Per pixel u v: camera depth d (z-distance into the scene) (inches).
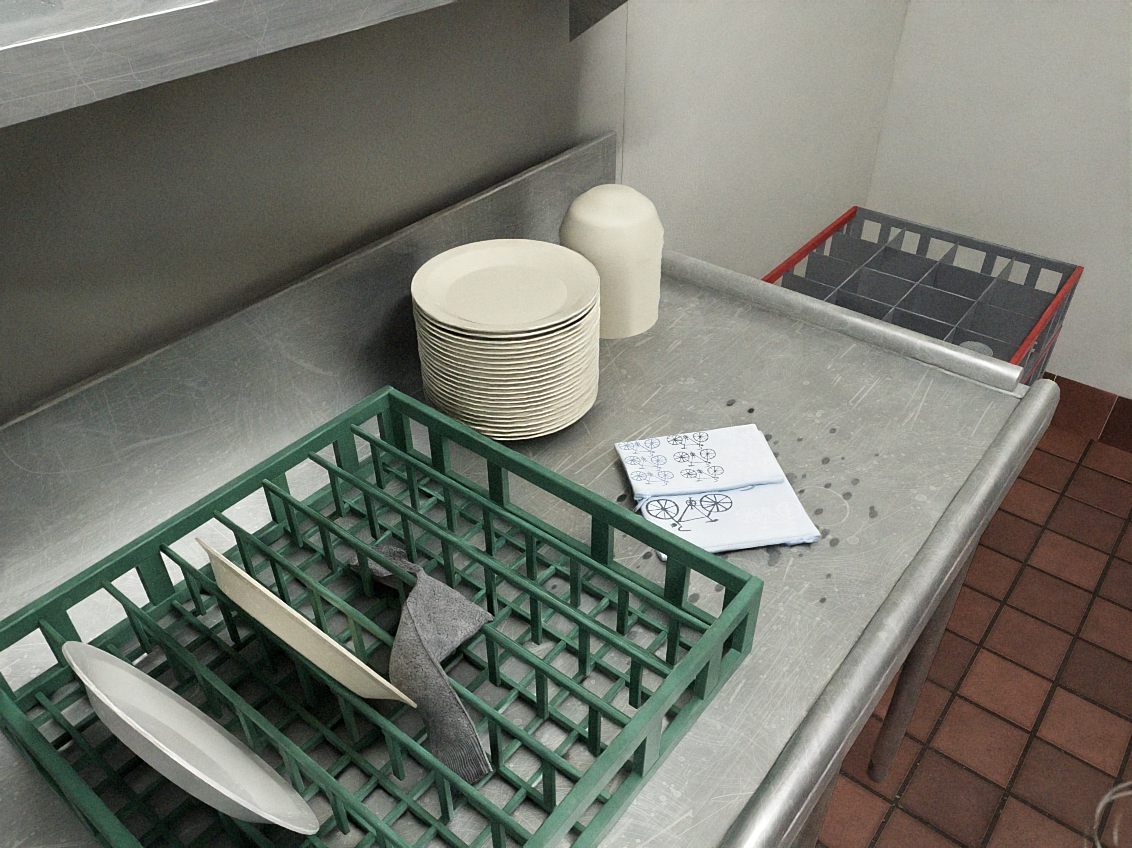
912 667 58.83
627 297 50.56
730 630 30.92
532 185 51.88
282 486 38.39
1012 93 87.54
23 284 33.07
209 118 36.29
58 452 35.19
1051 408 45.17
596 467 43.03
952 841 63.53
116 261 35.52
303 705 32.13
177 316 38.59
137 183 34.98
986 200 93.95
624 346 51.38
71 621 32.67
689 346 51.31
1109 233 88.14
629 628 35.01
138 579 37.65
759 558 38.22
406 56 42.91
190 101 35.39
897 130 96.23
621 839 28.65
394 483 42.27
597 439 44.71
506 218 51.18
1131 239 87.18
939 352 48.60
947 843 63.36
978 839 63.55
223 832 28.96
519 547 38.28
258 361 41.19
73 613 36.23
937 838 63.65
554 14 49.87
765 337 51.98
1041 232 92.06
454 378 42.23
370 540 39.31
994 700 72.56
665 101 61.95
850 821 64.71
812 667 33.79
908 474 42.39
